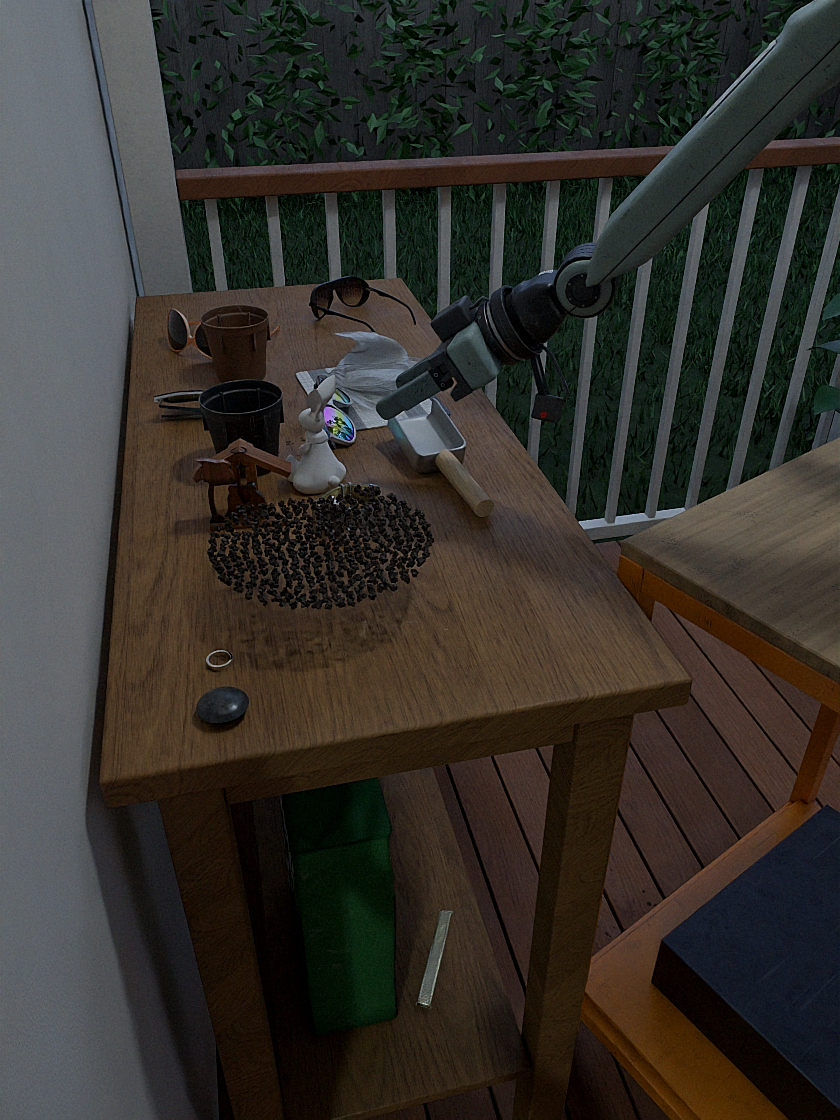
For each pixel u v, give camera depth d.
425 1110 1.279
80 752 0.660
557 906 0.906
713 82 6.225
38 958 0.485
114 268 1.385
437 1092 1.068
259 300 1.498
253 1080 0.948
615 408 3.280
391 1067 1.091
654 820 1.672
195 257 4.767
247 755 0.653
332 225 1.770
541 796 1.719
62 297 0.858
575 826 0.839
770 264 4.765
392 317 1.429
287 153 6.301
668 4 6.359
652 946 1.298
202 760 0.648
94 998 0.602
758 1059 1.115
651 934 1.314
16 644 0.525
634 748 1.824
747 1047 1.124
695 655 2.062
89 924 0.616
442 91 6.319
